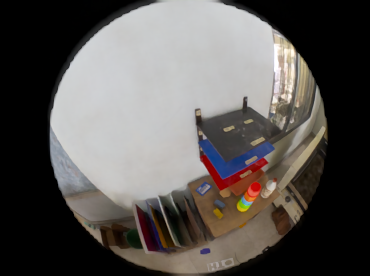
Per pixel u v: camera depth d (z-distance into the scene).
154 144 0.745
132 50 0.421
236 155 0.524
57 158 0.660
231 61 0.605
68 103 0.405
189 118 0.731
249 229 1.278
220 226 0.763
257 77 0.724
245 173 0.757
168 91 0.597
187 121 0.737
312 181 0.932
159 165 0.858
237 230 1.314
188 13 0.380
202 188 1.036
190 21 0.412
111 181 0.785
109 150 0.650
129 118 0.599
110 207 1.272
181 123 0.731
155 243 0.856
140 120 0.629
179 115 0.697
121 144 0.661
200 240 1.239
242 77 0.689
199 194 1.002
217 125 0.695
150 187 0.966
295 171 0.884
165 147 0.787
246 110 0.782
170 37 0.442
